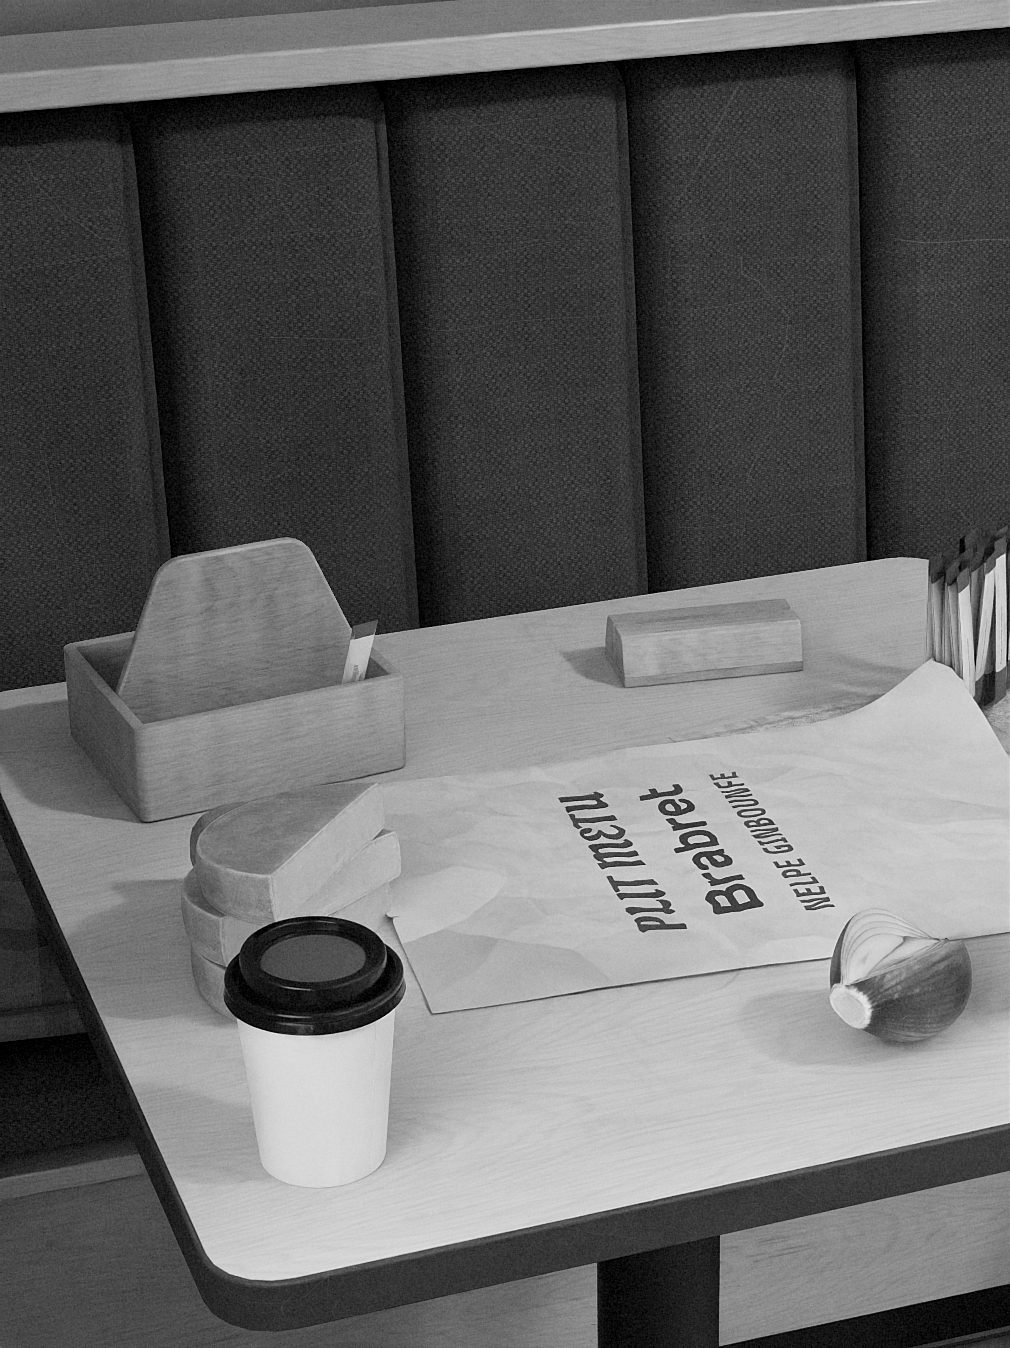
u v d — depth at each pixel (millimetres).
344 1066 1341
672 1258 1773
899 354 2526
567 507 2468
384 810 1732
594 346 2441
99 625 2372
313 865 1506
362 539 2417
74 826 1725
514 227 2387
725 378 2480
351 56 2263
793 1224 2297
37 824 1728
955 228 2500
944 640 1798
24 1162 2053
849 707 1850
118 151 2293
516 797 1746
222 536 2382
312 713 1746
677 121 2412
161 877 1663
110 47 2269
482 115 2361
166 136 2294
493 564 2450
